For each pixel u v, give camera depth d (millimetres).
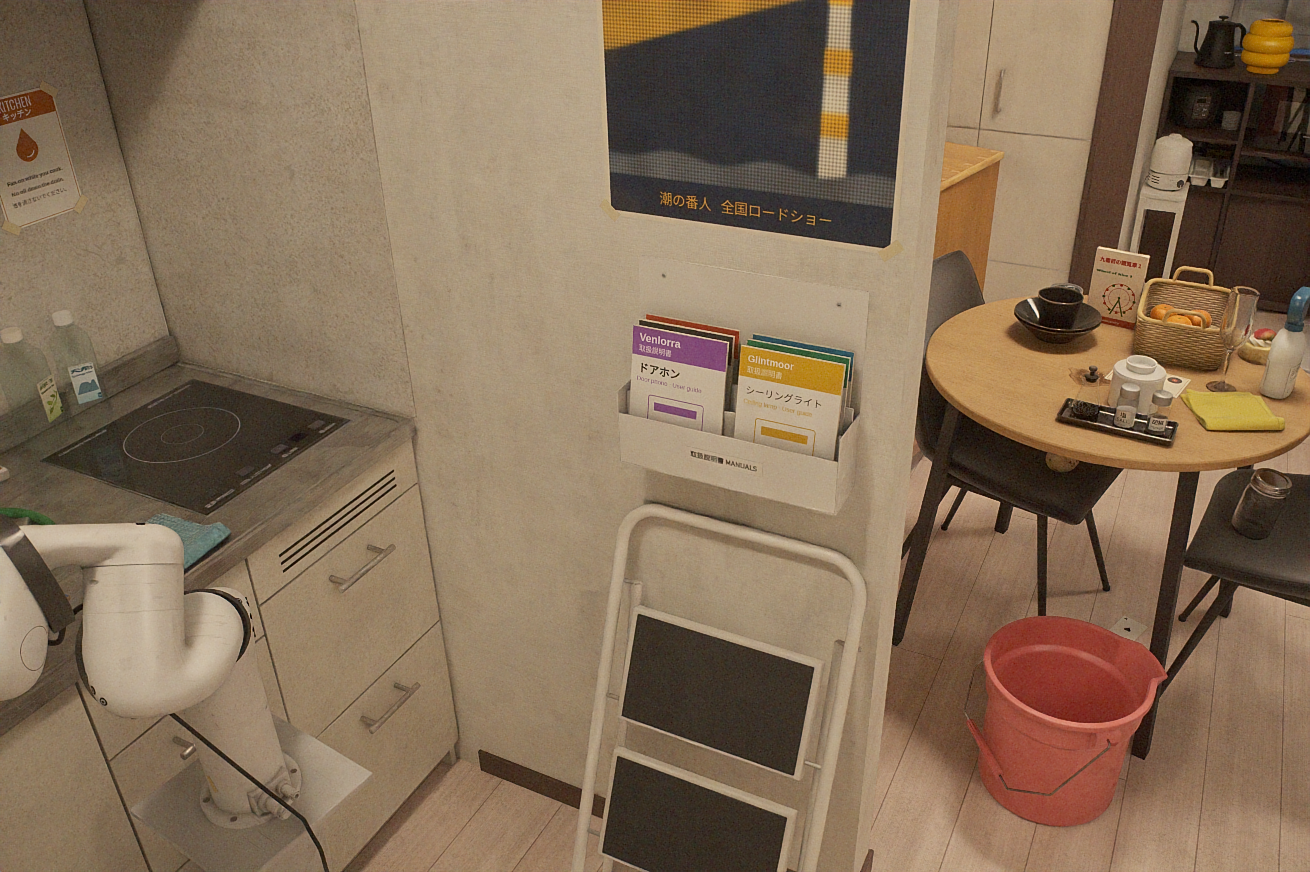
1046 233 3523
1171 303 2506
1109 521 3085
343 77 1643
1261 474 2177
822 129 1349
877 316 1433
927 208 1377
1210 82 4224
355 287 1836
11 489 1740
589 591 1926
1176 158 3724
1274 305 4289
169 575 977
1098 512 3126
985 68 3376
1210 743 2346
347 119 1677
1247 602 2758
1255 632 2657
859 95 1309
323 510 1764
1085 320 2452
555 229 1603
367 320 1859
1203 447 2032
